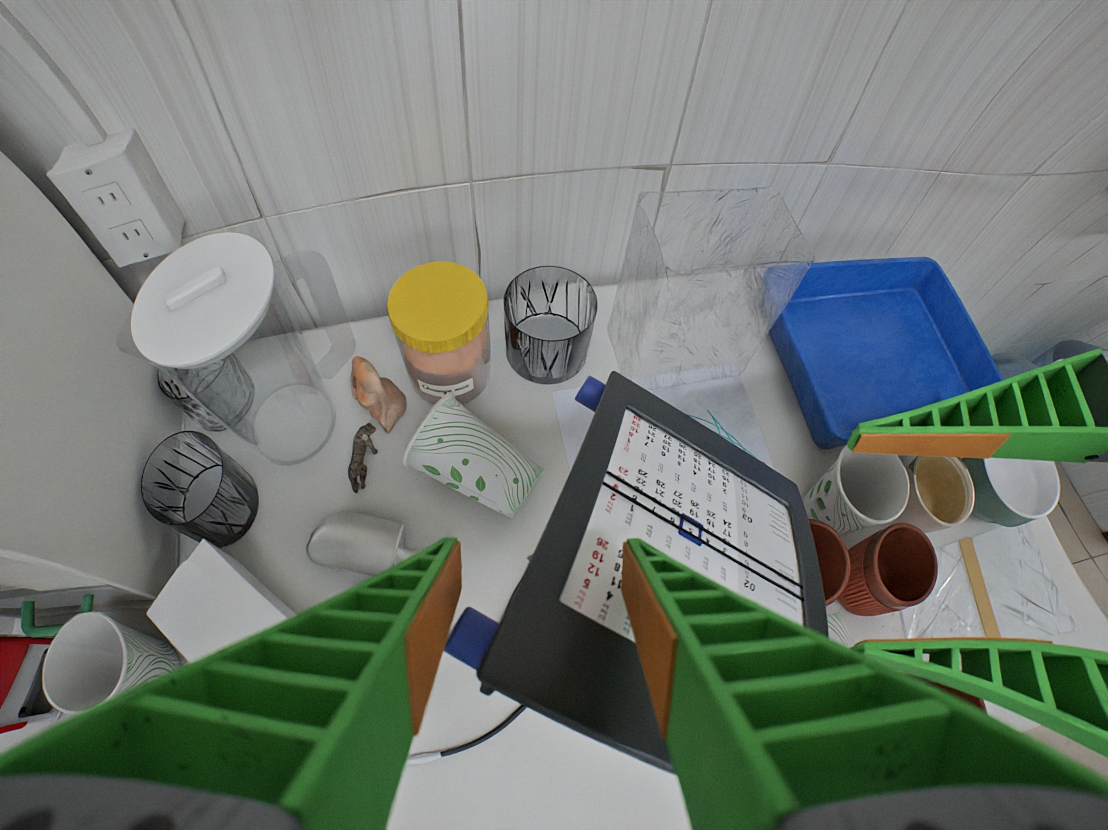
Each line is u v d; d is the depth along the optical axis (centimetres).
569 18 38.0
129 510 42.4
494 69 41.3
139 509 44.1
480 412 58.6
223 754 6.0
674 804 41.6
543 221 58.5
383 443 56.7
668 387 60.6
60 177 34.1
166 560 47.1
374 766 7.2
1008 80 46.6
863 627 48.9
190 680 7.1
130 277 50.5
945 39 41.5
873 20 39.4
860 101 48.1
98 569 36.0
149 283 38.0
